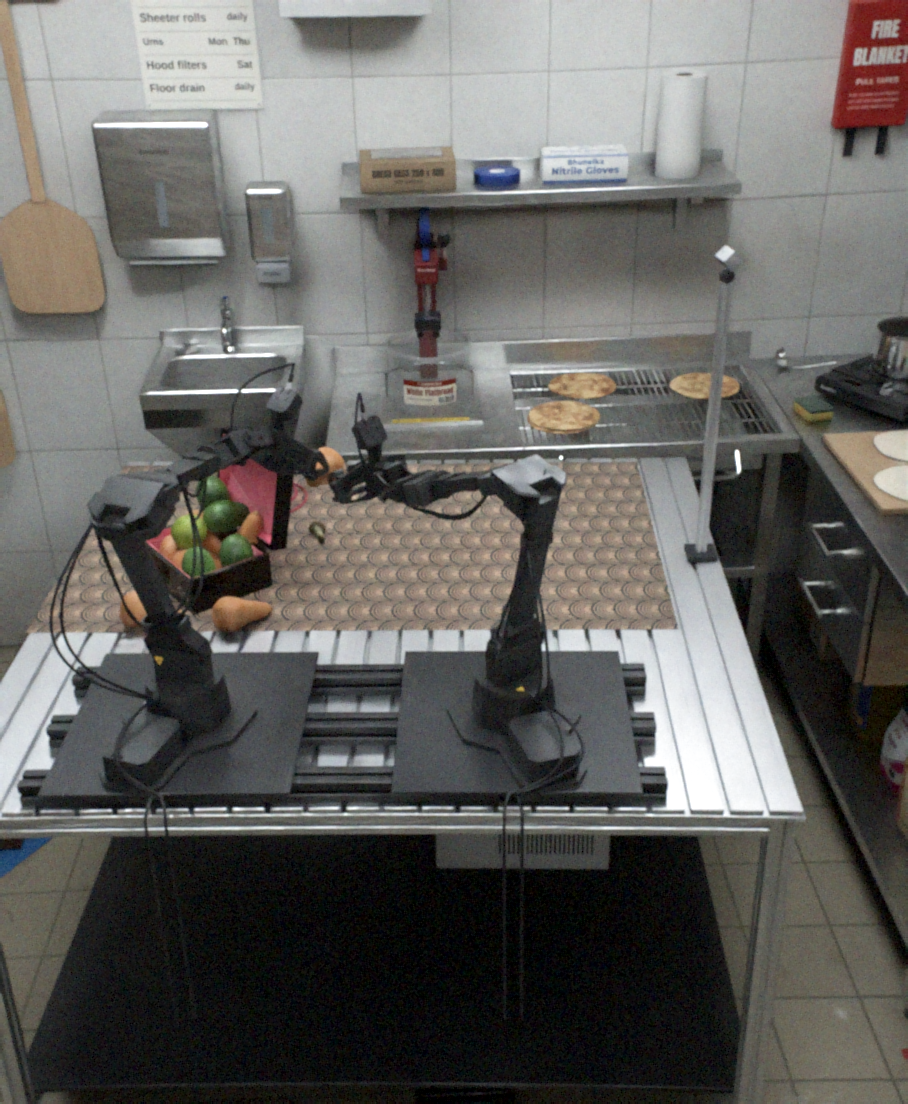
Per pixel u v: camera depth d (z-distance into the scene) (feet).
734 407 11.822
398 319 11.615
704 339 11.735
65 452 12.169
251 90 10.614
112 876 9.147
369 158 10.410
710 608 7.954
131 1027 8.005
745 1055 7.207
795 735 11.622
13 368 11.747
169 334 11.571
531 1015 7.995
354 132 10.811
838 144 10.999
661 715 6.996
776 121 10.887
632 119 10.834
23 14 10.329
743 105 10.814
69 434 12.079
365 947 8.498
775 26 10.531
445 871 9.092
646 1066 7.668
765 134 10.935
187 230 10.741
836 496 9.492
